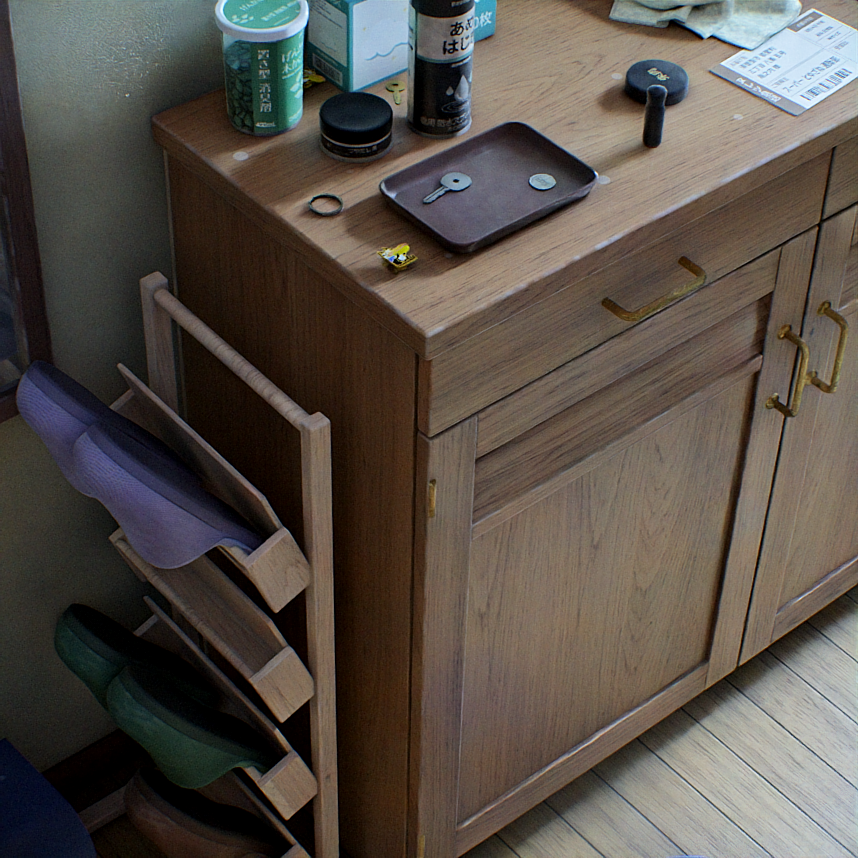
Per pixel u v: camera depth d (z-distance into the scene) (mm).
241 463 2107
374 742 2155
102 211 1930
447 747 2111
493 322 1728
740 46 2003
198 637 2409
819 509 2401
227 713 2237
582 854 2363
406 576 1925
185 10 1857
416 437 1802
